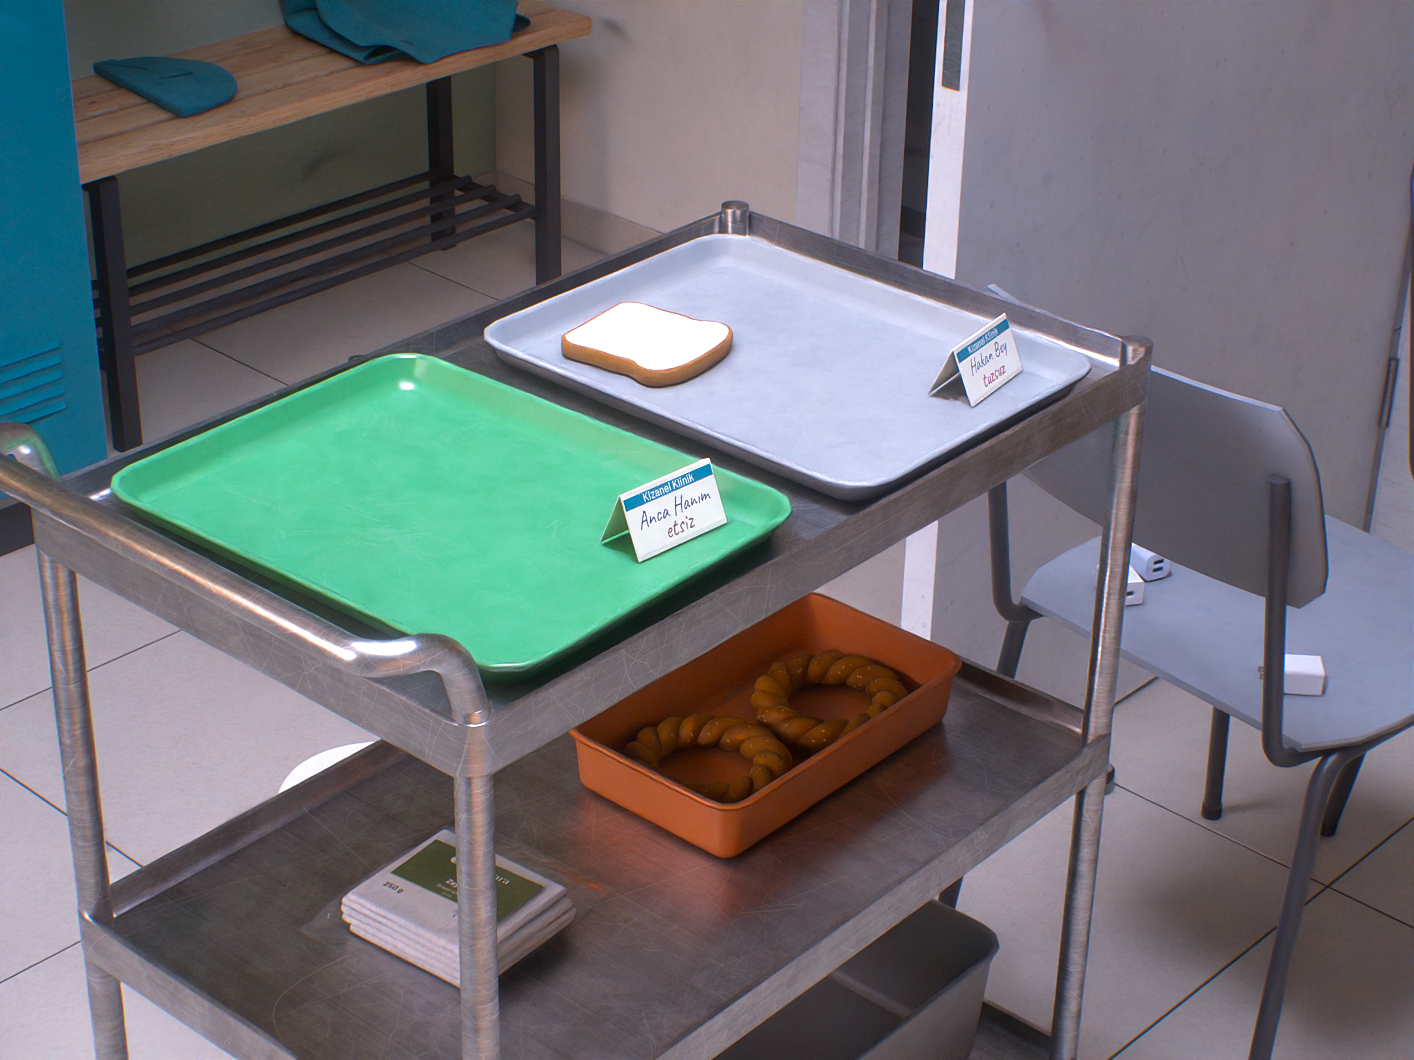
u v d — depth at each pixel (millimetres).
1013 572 2966
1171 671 2465
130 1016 2695
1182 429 2226
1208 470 2236
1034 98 2678
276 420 1953
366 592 1755
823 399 2034
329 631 1540
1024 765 2230
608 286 2178
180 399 3968
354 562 1791
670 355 2063
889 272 2234
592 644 1707
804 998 2502
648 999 1943
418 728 1603
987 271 2721
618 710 2205
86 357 3475
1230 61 2938
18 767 3089
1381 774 3143
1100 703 2220
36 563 3517
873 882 2078
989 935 2387
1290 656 2453
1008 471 1959
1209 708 3264
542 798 2170
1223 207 3037
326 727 3180
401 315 4260
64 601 1855
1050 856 2979
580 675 1636
